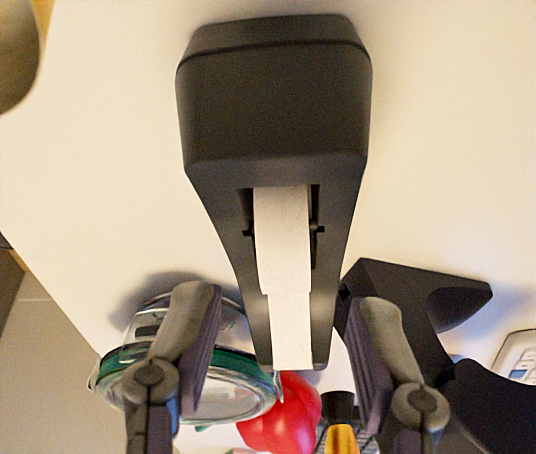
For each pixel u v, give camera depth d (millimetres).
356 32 145
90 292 299
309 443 366
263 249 159
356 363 113
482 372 229
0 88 89
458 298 275
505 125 187
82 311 320
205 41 142
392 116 184
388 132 191
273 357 224
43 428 1264
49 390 1335
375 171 209
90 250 261
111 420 1275
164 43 160
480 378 227
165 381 90
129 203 228
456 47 159
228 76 130
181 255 264
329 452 417
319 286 221
